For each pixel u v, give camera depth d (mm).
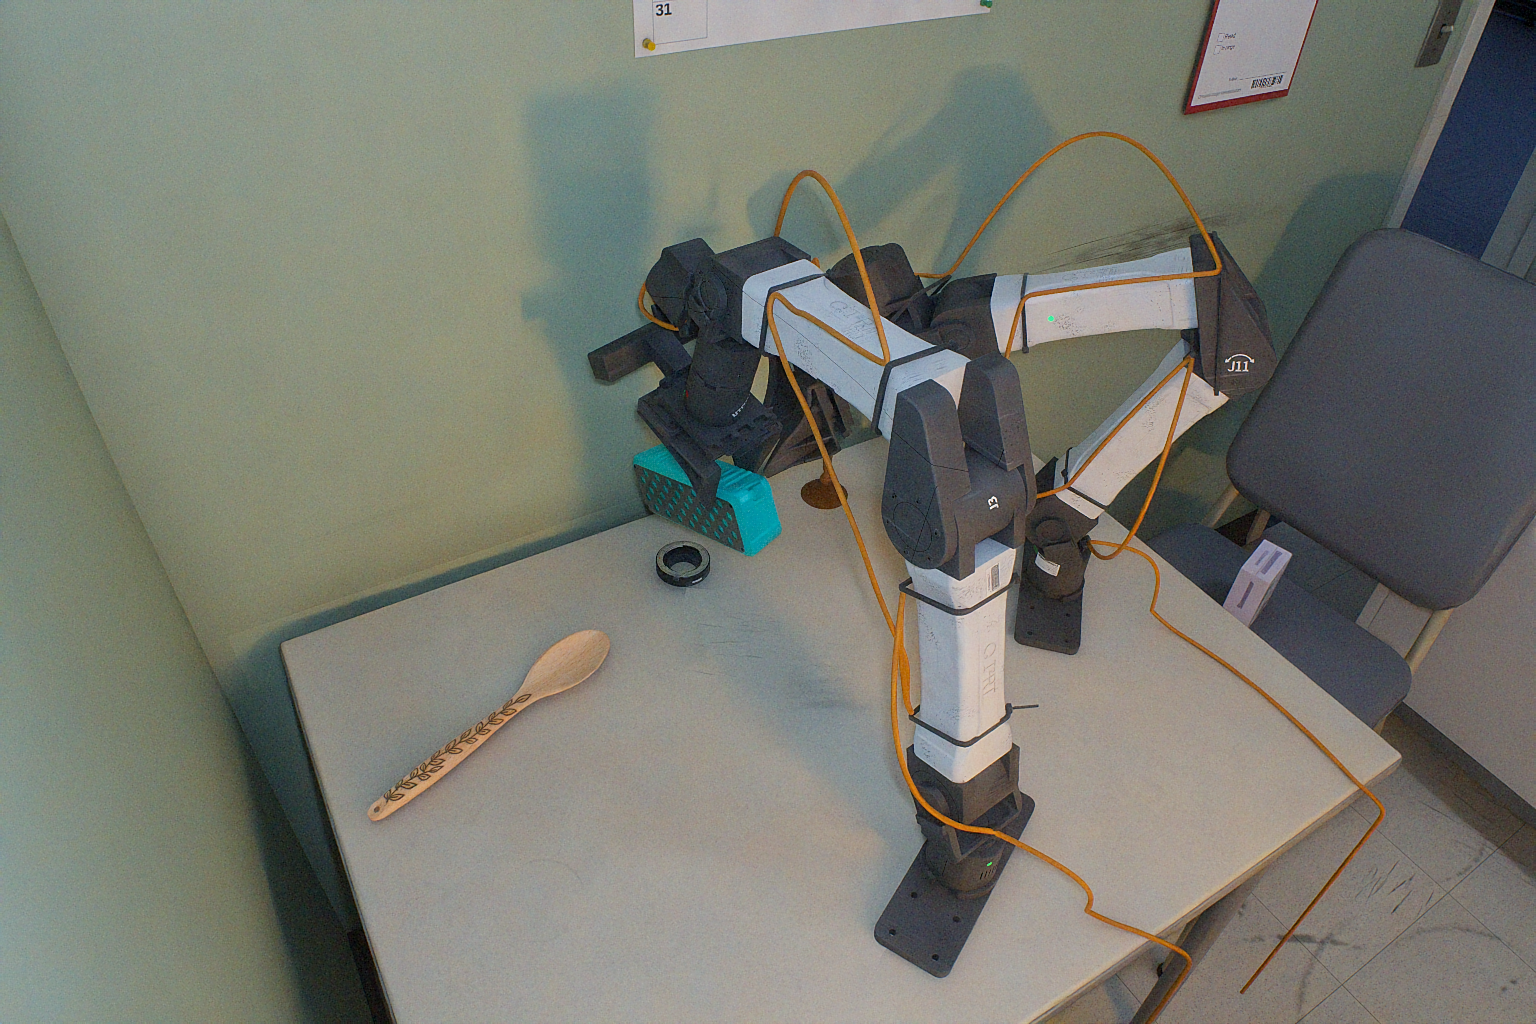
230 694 1105
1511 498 1347
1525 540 1541
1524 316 1335
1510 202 2448
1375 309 1467
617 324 1090
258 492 983
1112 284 874
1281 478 1582
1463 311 1388
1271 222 1637
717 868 882
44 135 718
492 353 1031
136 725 627
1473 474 1382
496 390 1059
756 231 1114
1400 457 1457
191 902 601
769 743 986
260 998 694
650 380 1159
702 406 895
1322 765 983
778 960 820
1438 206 3992
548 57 884
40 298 780
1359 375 1489
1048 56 1182
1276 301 1794
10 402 581
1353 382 1496
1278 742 1004
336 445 998
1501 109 5074
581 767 957
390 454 1037
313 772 1240
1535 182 2382
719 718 1008
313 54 785
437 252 937
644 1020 779
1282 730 1016
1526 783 1650
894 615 1124
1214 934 1244
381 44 807
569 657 1052
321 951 1112
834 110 1073
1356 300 1485
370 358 964
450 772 947
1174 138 1386
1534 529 1523
